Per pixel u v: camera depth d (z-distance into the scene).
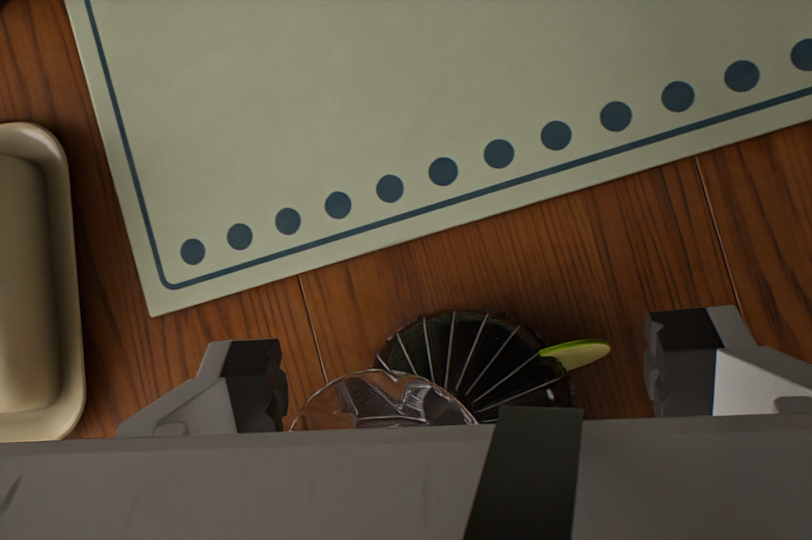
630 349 0.462
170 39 0.527
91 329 0.550
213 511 0.138
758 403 0.154
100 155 0.547
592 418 0.467
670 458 0.126
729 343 0.160
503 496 0.118
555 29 0.465
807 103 0.432
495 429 0.137
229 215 0.518
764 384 0.152
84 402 0.537
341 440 0.146
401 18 0.488
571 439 0.130
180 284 0.528
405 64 0.488
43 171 0.551
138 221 0.535
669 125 0.450
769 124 0.437
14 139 0.551
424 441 0.141
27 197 0.526
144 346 0.540
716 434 0.128
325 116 0.501
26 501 0.150
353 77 0.496
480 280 0.483
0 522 0.147
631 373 0.462
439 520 0.126
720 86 0.443
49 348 0.536
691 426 0.131
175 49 0.527
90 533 0.140
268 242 0.512
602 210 0.464
